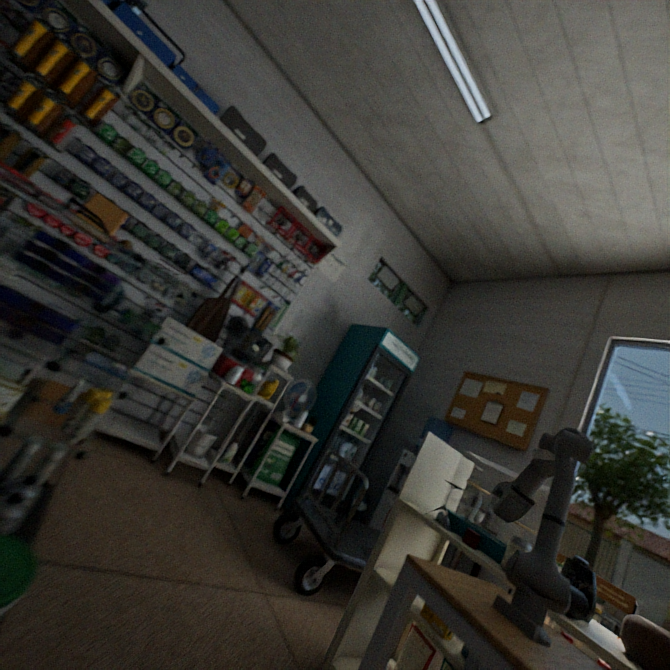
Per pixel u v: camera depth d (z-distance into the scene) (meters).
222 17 2.625
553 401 2.807
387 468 3.639
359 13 2.218
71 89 2.068
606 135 2.111
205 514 1.943
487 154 2.639
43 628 0.878
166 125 2.433
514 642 0.577
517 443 2.818
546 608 0.687
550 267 3.370
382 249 3.791
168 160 2.488
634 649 0.829
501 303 3.761
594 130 2.122
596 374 2.688
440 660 1.839
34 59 1.960
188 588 1.304
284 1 2.398
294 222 2.992
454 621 0.611
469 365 3.611
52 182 2.132
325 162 3.269
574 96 2.018
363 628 1.338
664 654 0.770
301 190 2.837
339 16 2.298
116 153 2.306
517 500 1.080
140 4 2.365
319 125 3.194
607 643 0.865
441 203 3.361
